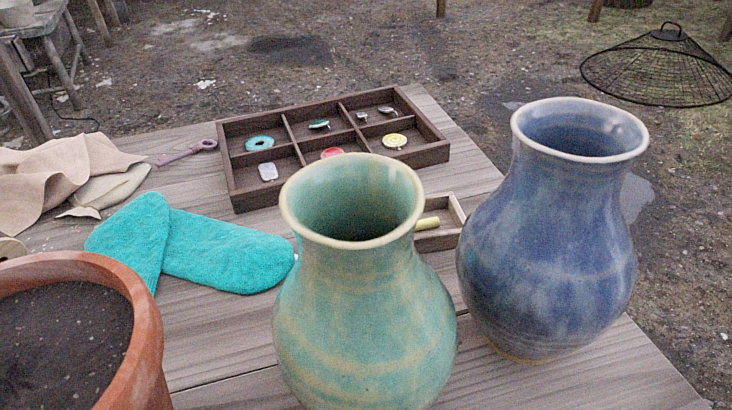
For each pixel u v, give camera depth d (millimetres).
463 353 357
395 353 234
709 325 1219
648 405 318
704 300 1279
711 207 1557
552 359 347
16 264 276
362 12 3292
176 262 442
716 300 1277
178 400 342
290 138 578
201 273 429
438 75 2449
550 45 2650
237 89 2474
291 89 2434
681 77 2070
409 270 232
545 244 266
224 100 2386
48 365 242
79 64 2884
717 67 2134
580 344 295
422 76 2452
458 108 2171
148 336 232
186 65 2766
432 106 654
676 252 1417
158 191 542
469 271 305
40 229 502
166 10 3622
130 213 477
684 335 1195
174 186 547
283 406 334
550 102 278
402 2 3404
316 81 2488
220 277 422
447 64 2545
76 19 3591
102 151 583
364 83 2433
